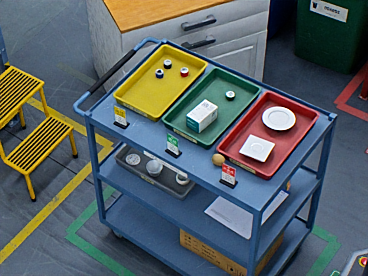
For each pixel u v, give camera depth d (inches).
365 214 135.14
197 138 107.84
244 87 115.11
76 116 163.35
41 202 148.36
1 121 139.75
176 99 115.01
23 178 153.39
